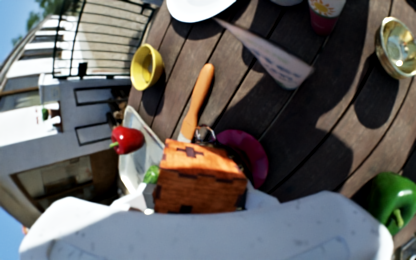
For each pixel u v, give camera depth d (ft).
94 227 0.171
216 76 0.819
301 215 0.201
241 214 0.235
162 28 1.021
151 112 1.224
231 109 0.797
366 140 0.408
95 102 3.789
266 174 0.689
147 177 1.181
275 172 0.698
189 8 0.806
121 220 0.205
